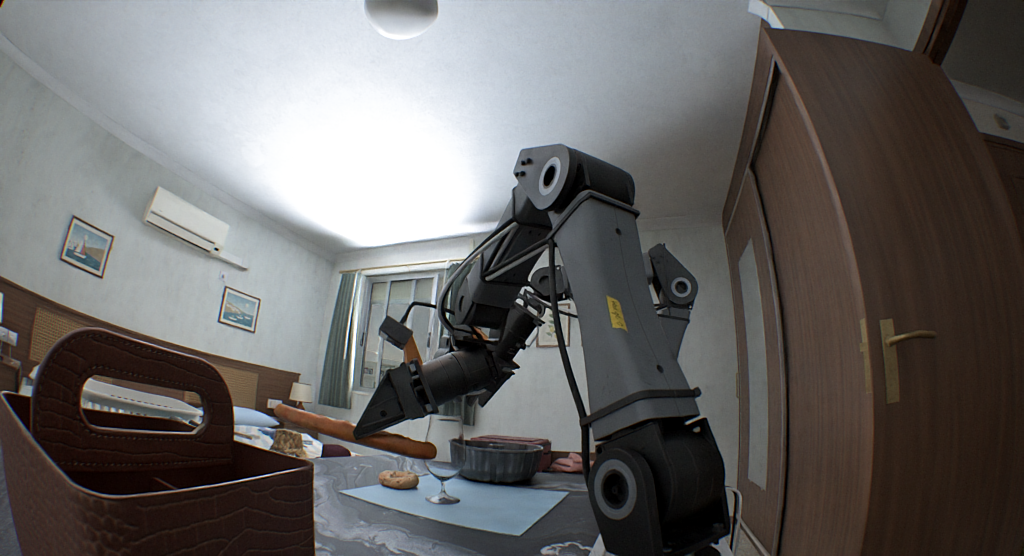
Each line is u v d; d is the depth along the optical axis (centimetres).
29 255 91.3
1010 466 27.7
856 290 63.5
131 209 182.9
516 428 296.5
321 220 331.0
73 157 122.4
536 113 200.4
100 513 6.3
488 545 46.3
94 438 11.4
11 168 64.3
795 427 143.1
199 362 24.0
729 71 153.5
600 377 25.2
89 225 144.5
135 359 16.6
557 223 34.2
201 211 238.2
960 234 53.0
